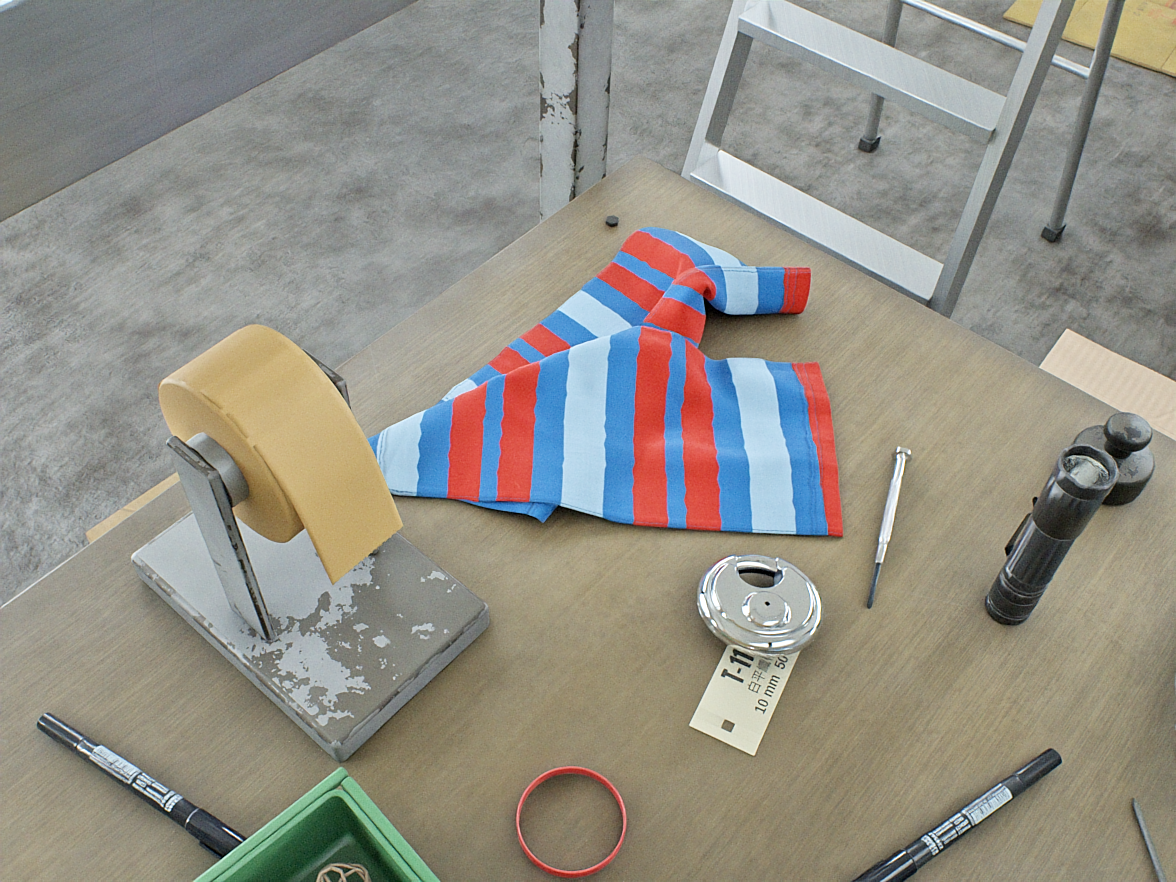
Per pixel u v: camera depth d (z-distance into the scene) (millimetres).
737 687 611
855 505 691
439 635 603
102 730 588
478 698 604
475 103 2313
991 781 582
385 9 634
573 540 670
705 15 2544
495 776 578
